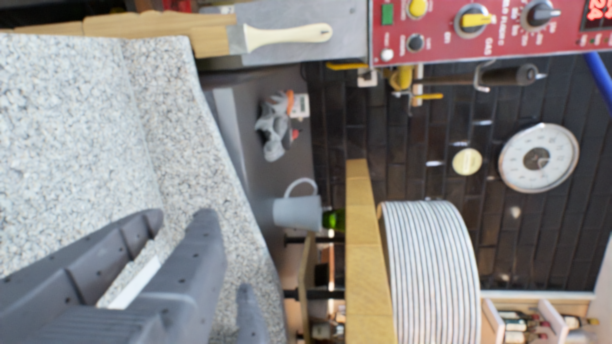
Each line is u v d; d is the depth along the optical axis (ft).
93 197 1.417
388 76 2.462
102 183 1.470
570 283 5.898
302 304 2.328
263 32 1.751
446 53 1.704
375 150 5.355
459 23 1.622
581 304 6.041
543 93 4.781
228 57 5.048
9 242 1.064
